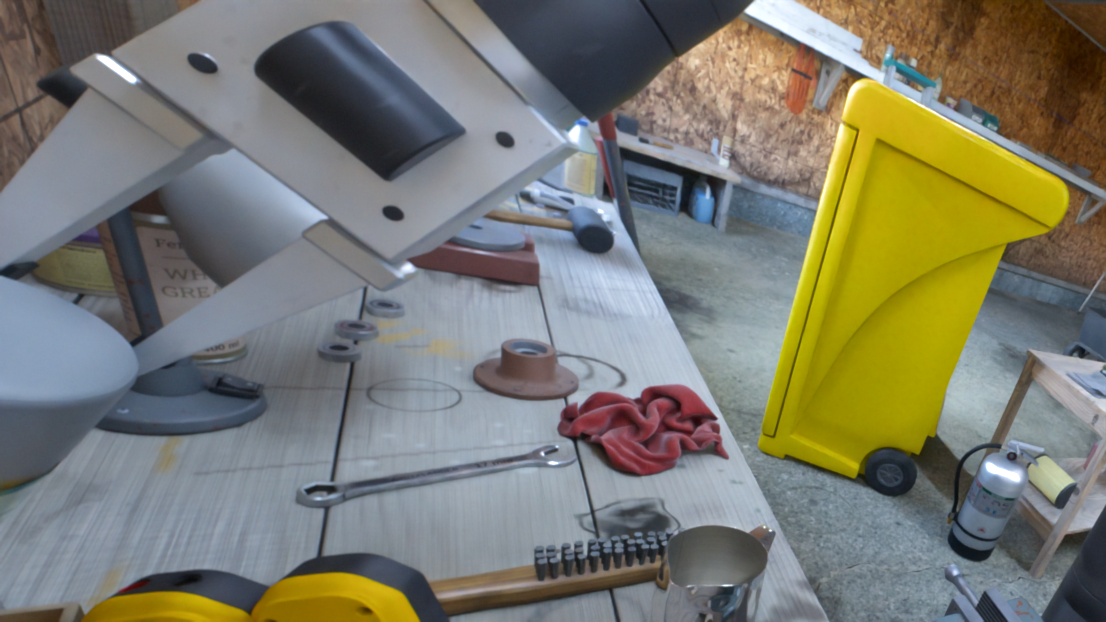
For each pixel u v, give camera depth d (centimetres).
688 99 398.9
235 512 47.1
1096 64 567.0
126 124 20.5
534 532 57.1
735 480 76.2
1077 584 59.3
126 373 21.5
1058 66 544.9
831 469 216.0
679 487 70.8
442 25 22.2
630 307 103.0
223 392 53.0
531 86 23.7
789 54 417.3
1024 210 174.3
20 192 20.1
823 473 217.9
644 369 88.7
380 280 25.0
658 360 92.5
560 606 52.0
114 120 20.4
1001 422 229.2
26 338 19.9
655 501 67.3
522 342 73.8
